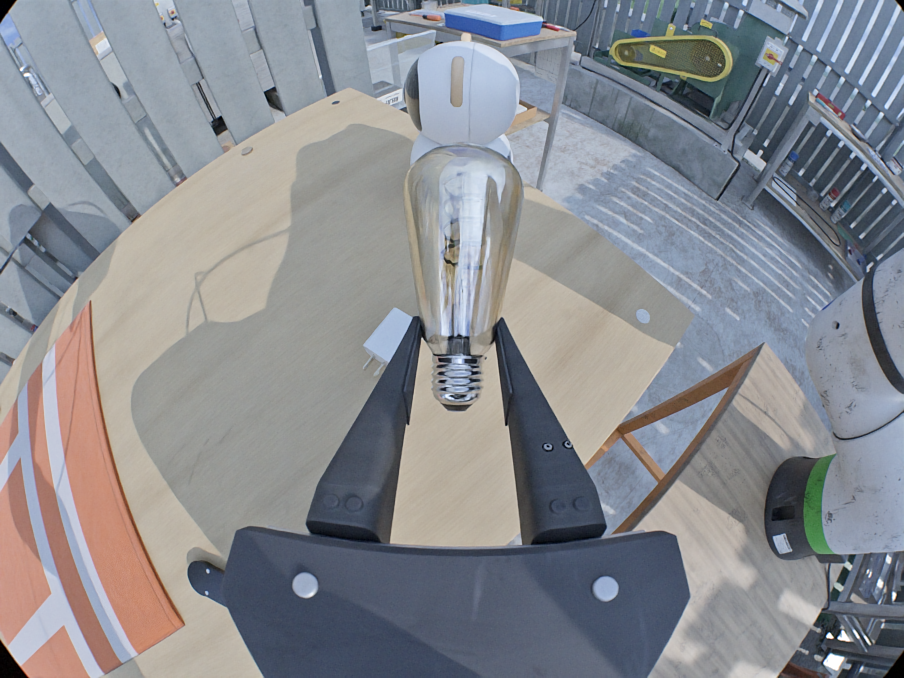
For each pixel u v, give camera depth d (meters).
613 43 1.458
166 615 0.183
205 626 0.190
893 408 0.129
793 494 0.260
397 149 0.466
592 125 1.881
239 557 0.056
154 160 0.410
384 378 0.125
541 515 0.076
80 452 0.250
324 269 0.366
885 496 0.119
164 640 0.170
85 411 0.275
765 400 0.362
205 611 0.198
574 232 0.387
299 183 0.439
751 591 0.246
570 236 0.384
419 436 0.286
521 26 0.712
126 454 0.262
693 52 1.102
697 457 0.337
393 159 0.454
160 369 0.311
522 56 2.469
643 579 0.053
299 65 0.489
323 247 0.381
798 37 0.873
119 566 0.197
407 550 0.063
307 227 0.397
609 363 0.313
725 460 0.331
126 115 0.313
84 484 0.233
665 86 1.736
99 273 0.388
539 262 0.367
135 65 0.266
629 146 1.788
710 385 0.527
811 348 0.230
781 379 0.374
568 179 1.603
